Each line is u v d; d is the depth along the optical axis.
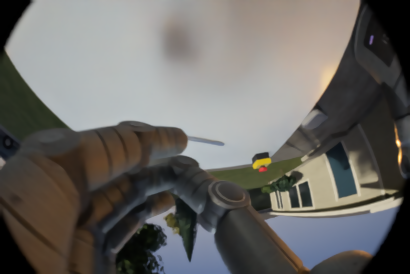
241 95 0.239
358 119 1.588
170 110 0.268
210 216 0.076
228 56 0.168
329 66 0.145
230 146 0.437
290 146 2.549
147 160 0.079
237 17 0.113
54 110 0.199
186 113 0.280
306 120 0.901
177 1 0.094
